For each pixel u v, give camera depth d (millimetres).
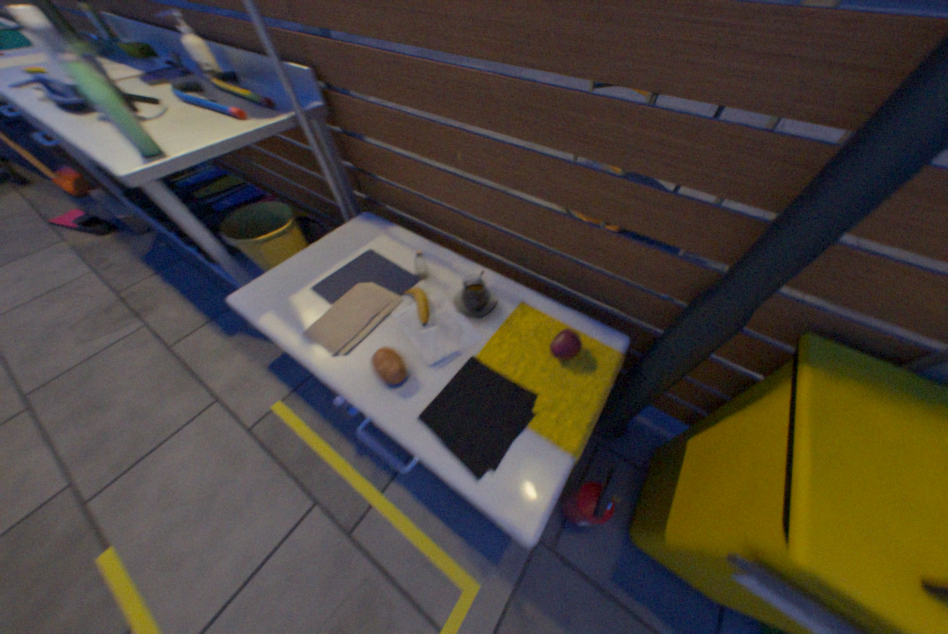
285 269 975
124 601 895
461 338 816
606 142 611
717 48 441
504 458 634
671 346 712
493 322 850
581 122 612
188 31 1023
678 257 691
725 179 541
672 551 757
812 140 451
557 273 946
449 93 735
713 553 594
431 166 944
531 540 551
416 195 1087
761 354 736
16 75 1139
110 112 669
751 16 405
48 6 1668
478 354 781
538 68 590
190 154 780
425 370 757
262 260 1246
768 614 664
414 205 1131
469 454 634
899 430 480
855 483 434
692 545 655
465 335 822
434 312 870
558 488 602
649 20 461
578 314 870
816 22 380
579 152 655
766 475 526
